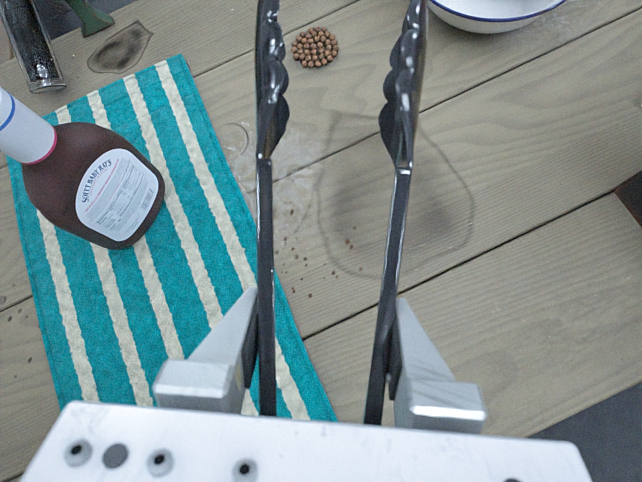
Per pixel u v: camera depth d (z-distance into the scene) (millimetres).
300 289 483
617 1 542
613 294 439
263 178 163
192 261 505
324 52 577
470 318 450
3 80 637
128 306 499
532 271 456
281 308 475
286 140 544
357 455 108
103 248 526
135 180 461
